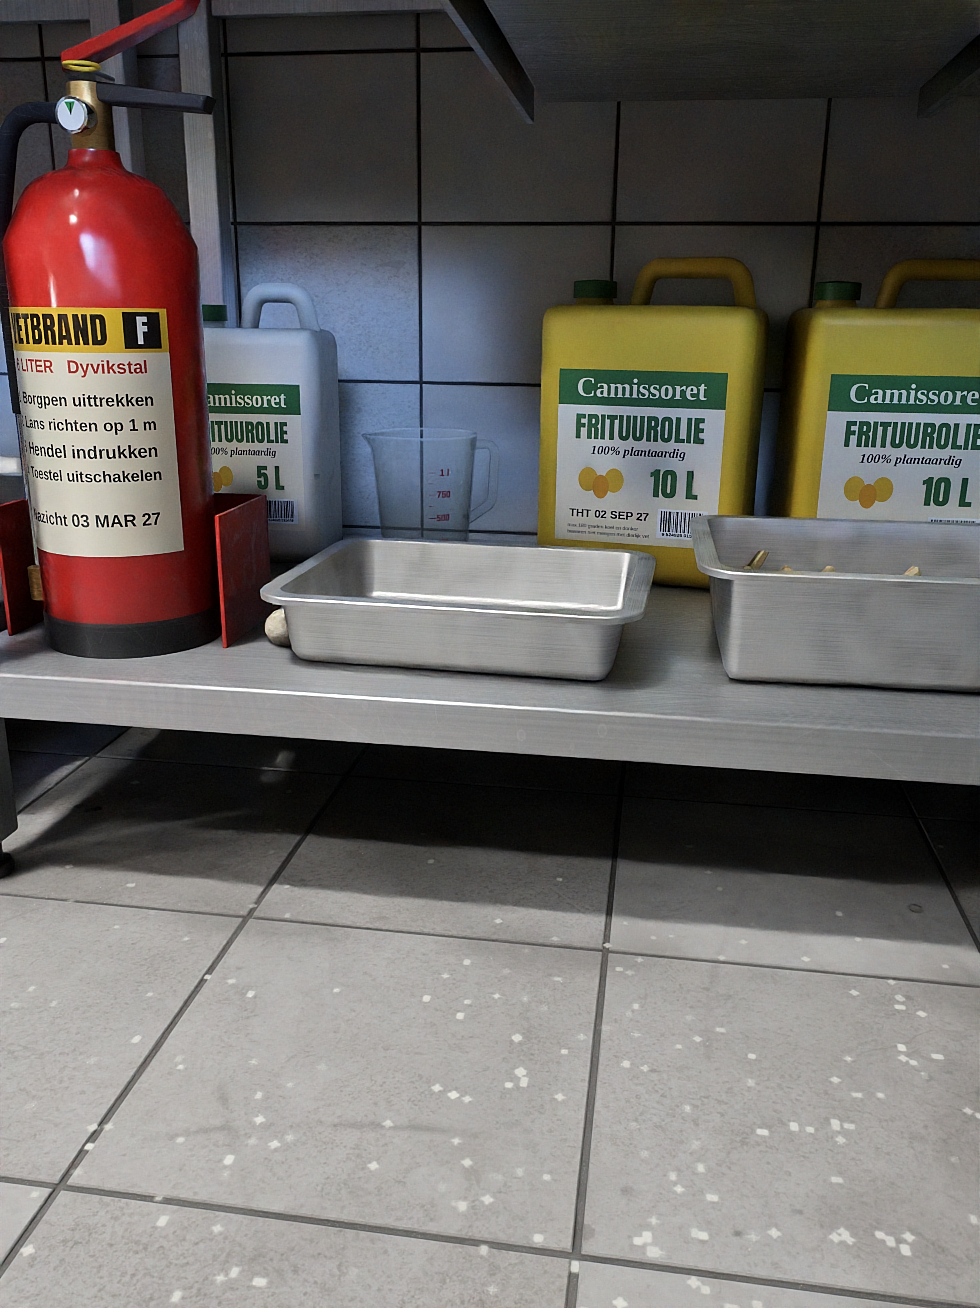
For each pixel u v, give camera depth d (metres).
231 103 1.396
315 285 1.447
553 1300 0.565
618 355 1.151
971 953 0.879
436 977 0.838
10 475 1.291
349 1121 0.688
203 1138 0.672
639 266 1.379
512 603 1.101
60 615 0.945
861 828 1.092
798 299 1.362
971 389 1.109
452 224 1.400
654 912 0.934
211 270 1.373
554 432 1.195
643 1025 0.785
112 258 0.851
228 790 1.162
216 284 1.377
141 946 0.875
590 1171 0.650
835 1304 0.564
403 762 1.240
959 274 1.157
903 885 0.983
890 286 1.167
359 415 1.490
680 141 1.330
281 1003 0.805
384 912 0.929
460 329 1.436
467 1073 0.733
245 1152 0.662
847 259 1.340
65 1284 0.570
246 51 1.376
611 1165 0.655
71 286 0.851
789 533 1.067
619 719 0.829
